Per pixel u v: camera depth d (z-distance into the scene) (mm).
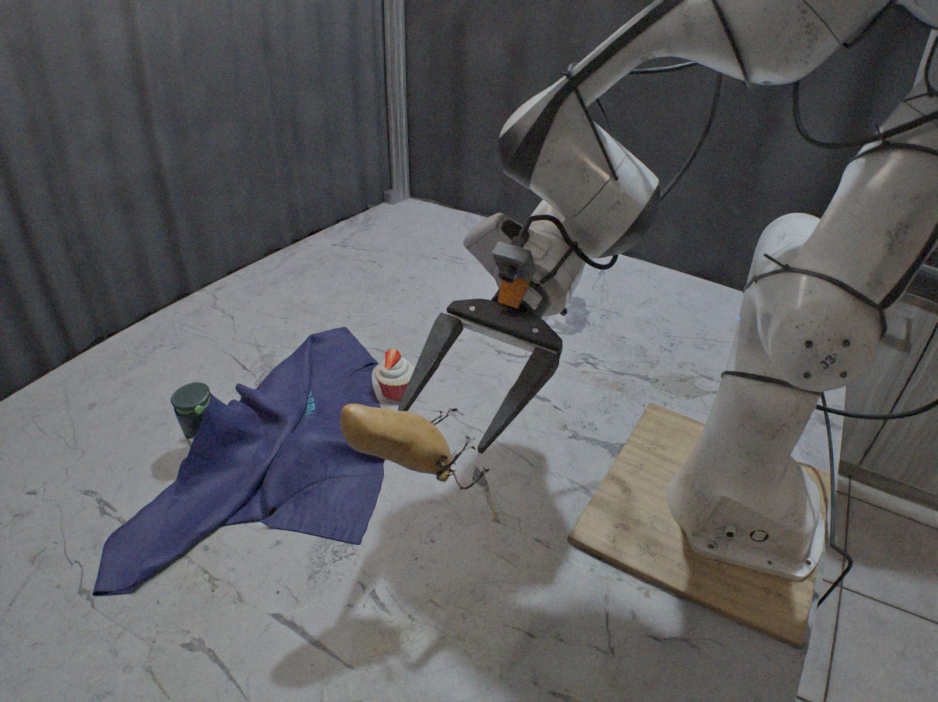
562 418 850
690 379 934
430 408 865
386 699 497
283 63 1145
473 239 571
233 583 596
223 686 492
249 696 486
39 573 569
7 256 778
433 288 1182
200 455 706
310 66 1210
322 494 704
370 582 610
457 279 1217
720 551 620
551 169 509
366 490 722
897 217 377
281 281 1204
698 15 389
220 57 1006
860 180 400
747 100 1001
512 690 508
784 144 1010
